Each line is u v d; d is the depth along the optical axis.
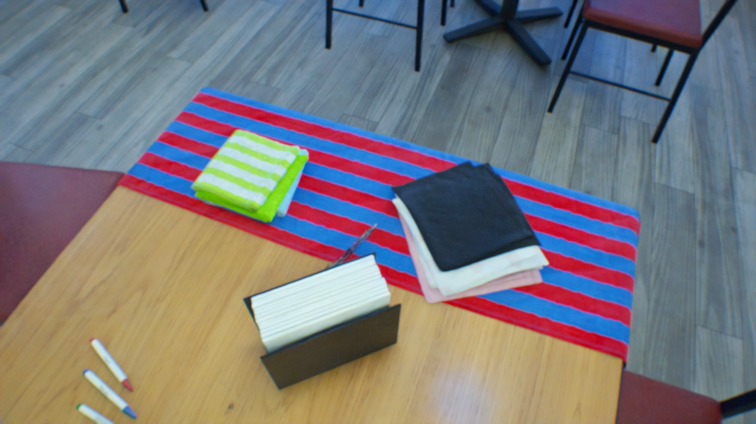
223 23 2.275
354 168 0.745
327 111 1.911
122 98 1.956
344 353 0.538
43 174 1.100
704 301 1.431
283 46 2.164
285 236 0.671
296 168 0.710
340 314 0.477
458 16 2.322
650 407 0.801
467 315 0.605
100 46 2.175
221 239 0.668
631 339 1.361
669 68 2.117
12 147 1.792
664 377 1.293
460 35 2.164
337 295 0.486
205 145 0.772
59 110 1.916
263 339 0.458
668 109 1.699
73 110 1.915
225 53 2.134
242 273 0.637
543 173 1.731
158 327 0.590
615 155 1.789
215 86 1.999
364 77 2.037
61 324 0.589
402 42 2.187
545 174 1.729
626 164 1.763
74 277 0.629
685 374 1.297
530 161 1.765
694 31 1.483
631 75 2.078
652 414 0.793
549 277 0.636
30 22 2.312
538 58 2.080
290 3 2.379
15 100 1.956
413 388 0.551
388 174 0.739
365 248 0.661
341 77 2.035
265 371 0.561
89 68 2.078
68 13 2.352
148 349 0.573
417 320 0.601
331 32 2.090
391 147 0.771
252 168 0.710
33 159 1.755
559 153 1.791
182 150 0.766
